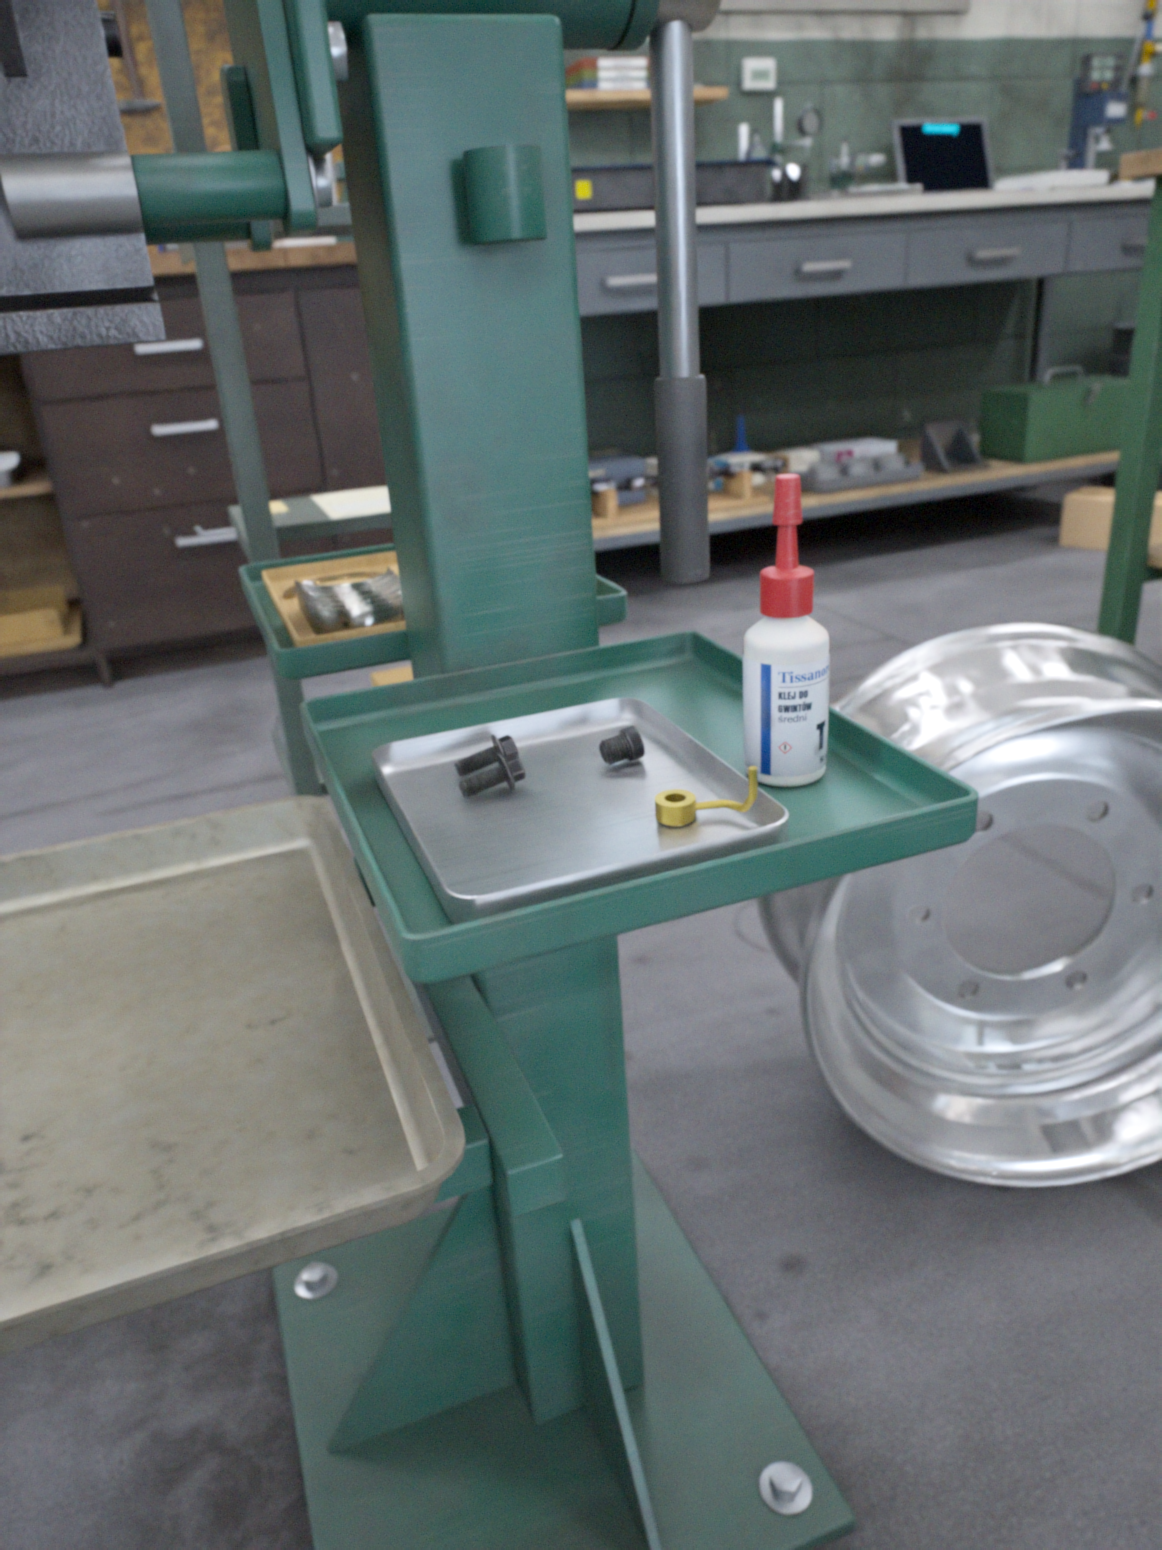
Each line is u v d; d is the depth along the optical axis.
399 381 0.533
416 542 0.571
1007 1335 0.874
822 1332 0.887
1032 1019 1.066
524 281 0.521
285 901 0.770
